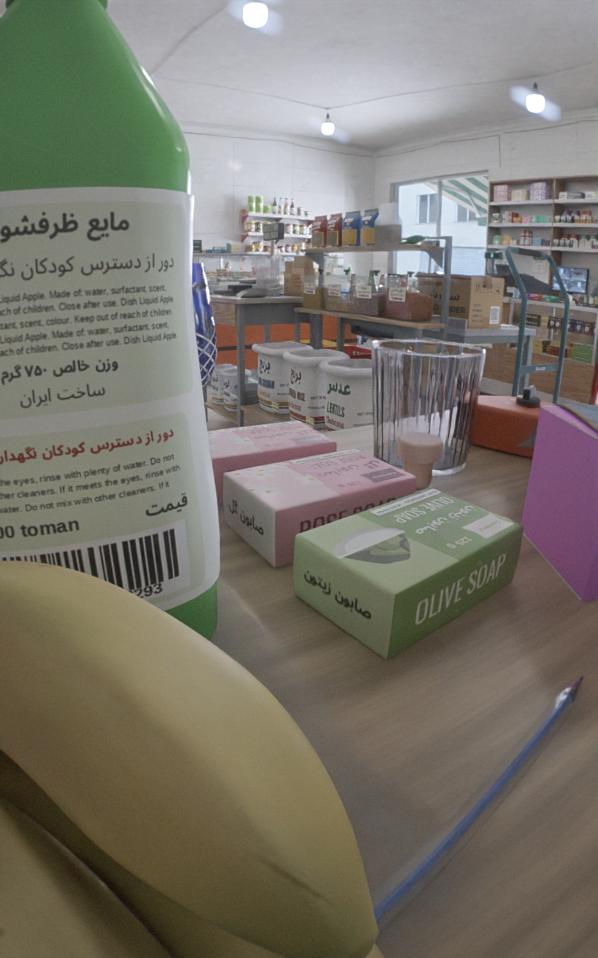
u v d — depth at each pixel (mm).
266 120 6051
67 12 112
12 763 108
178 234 147
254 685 87
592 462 224
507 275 4043
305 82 4658
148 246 141
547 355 3721
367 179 7510
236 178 6548
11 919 58
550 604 229
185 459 167
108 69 121
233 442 349
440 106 5156
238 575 256
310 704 176
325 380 2524
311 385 2513
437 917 102
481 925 98
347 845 70
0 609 88
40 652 81
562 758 147
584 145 4631
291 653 202
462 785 141
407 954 93
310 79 4569
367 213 2462
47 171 120
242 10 3088
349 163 7275
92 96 120
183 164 143
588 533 227
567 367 3561
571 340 5051
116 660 80
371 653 202
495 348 4100
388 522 241
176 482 166
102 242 132
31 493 144
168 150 136
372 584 195
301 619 224
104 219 130
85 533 153
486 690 180
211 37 3545
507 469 399
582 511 233
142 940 69
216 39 3589
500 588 242
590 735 154
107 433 149
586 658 192
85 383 142
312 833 68
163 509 165
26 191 119
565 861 112
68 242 128
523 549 280
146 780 67
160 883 64
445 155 6301
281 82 4666
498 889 107
